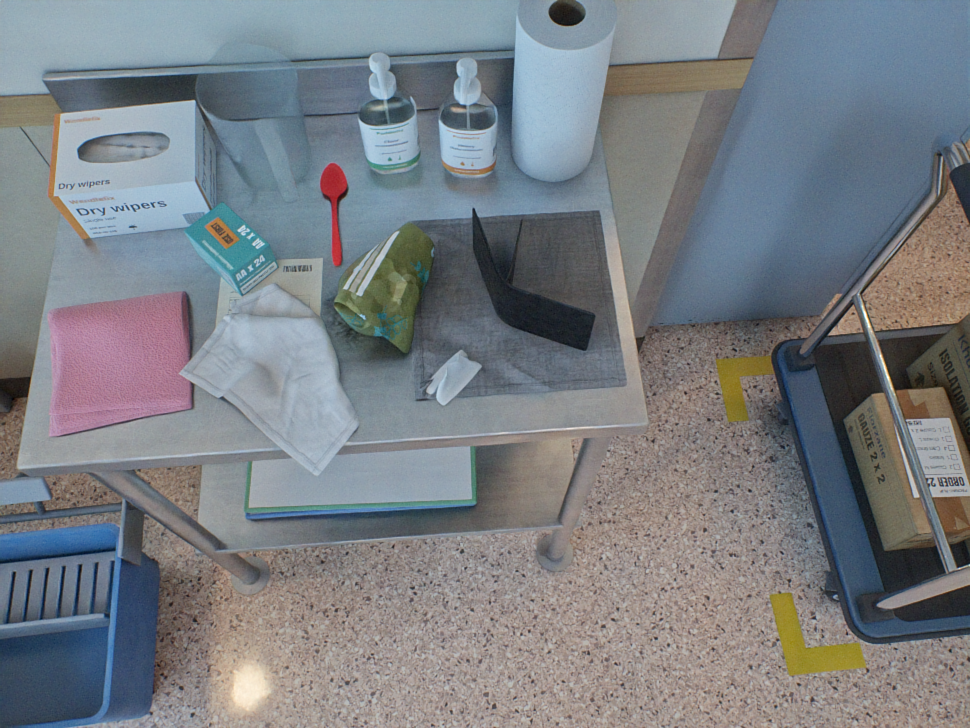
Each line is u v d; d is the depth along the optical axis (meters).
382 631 1.723
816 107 1.349
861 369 1.755
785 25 1.186
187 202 1.027
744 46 1.112
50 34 1.015
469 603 1.747
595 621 1.732
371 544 1.799
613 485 1.856
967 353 1.543
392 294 0.967
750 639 1.719
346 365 0.990
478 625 1.728
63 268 1.045
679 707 1.664
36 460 0.939
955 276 2.088
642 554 1.792
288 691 1.674
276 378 0.979
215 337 1.001
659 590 1.760
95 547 1.581
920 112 1.380
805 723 1.653
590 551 1.794
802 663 1.699
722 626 1.729
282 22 1.022
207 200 1.041
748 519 1.825
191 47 1.048
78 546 1.564
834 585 1.641
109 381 0.971
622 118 1.223
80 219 1.027
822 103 1.341
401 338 0.978
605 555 1.790
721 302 1.940
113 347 0.976
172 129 1.025
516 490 1.542
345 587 1.760
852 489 1.648
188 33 1.028
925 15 1.190
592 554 1.791
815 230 1.686
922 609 1.549
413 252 0.982
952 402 1.601
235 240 0.998
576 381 0.980
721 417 1.926
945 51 1.258
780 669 1.695
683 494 1.848
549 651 1.707
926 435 1.544
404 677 1.685
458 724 1.649
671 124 1.243
